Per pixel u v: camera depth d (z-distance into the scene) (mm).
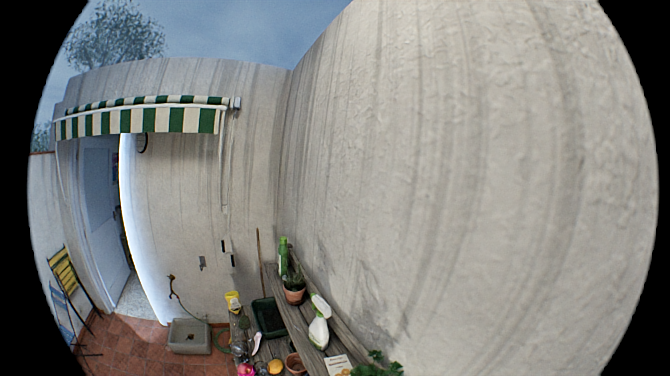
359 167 524
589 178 75
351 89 565
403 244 376
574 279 77
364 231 497
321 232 737
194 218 1169
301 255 965
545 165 141
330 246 668
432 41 284
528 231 162
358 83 530
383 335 396
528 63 130
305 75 1035
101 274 545
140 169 826
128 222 779
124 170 721
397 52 378
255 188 1433
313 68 913
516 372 92
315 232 791
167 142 945
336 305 623
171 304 1030
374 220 463
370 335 442
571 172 103
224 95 1135
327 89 730
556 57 80
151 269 923
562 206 116
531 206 161
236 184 1338
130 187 779
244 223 1422
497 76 187
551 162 132
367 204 489
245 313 926
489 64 193
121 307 671
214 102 1025
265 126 1381
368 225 483
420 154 345
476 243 237
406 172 377
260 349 682
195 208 1166
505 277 182
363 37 501
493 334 168
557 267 109
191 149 1079
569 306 68
